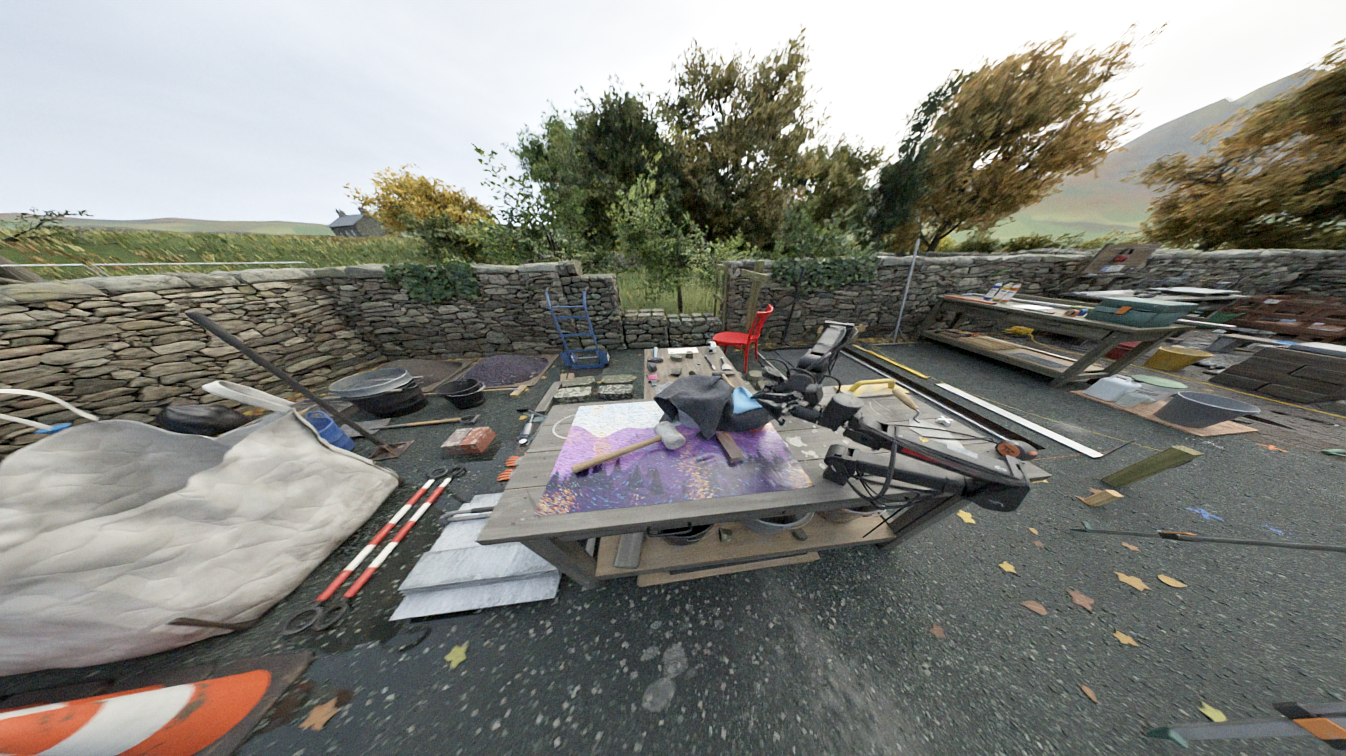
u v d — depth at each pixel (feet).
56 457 3.476
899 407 3.403
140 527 2.702
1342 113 43.361
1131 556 3.962
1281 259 13.306
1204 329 13.970
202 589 2.969
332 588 3.642
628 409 3.428
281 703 2.767
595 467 2.530
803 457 2.624
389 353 10.970
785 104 52.926
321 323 9.381
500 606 3.496
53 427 5.227
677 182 58.607
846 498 2.195
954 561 3.928
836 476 2.268
